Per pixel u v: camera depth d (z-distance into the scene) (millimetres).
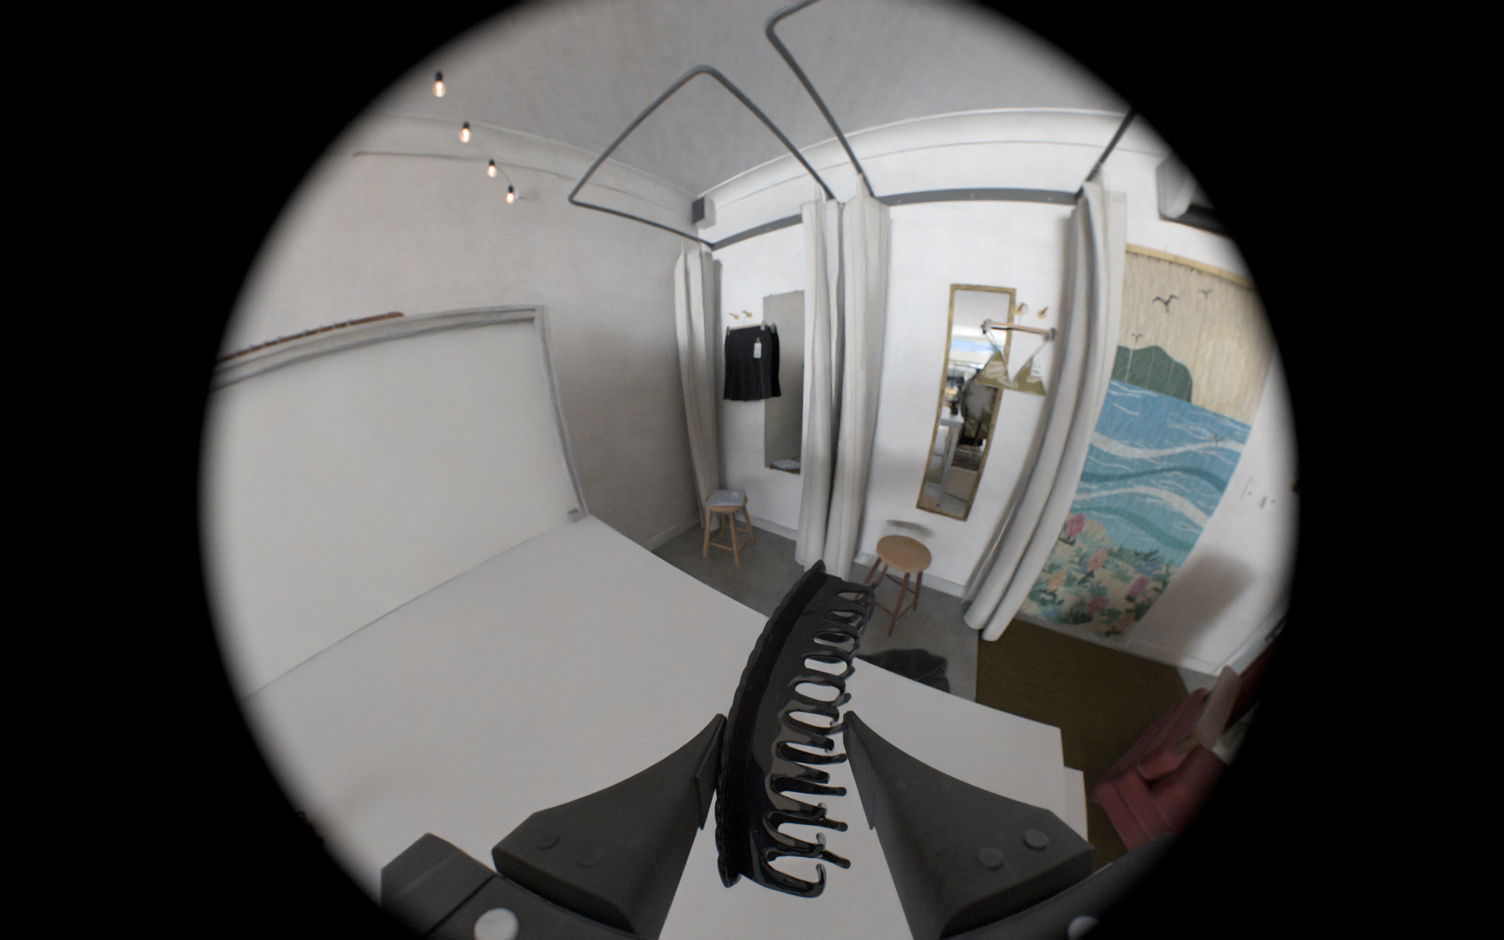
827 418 1278
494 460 481
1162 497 560
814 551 1611
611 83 376
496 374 436
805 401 1641
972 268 820
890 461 1464
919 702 254
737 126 701
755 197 1196
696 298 1516
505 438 491
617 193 997
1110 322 440
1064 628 1047
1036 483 852
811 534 1574
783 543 2095
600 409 1444
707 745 70
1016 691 837
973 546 1314
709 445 2000
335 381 182
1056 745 155
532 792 158
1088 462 789
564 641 342
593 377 1349
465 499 442
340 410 202
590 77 325
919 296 1023
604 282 1192
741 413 1976
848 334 1035
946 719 227
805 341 1476
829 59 327
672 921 83
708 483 2026
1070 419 672
